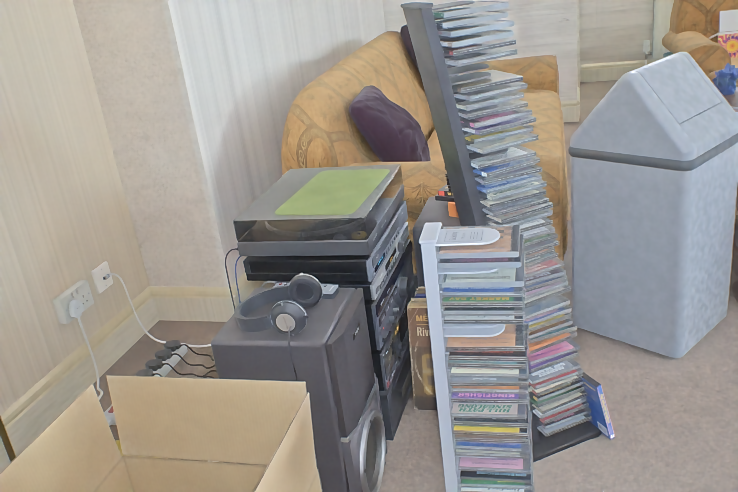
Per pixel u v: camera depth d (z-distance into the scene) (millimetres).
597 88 5681
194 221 2648
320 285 1664
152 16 2358
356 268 1798
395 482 1836
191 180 2576
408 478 1843
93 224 2503
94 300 2506
